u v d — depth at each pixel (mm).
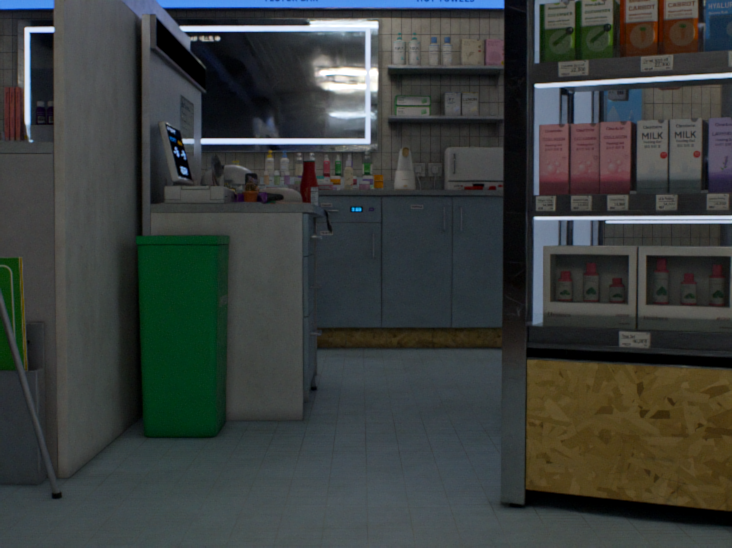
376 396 4092
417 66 6052
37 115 2990
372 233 5732
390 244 5735
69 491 2571
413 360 5244
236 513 2380
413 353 5547
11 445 2631
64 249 2682
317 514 2374
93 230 2967
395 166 6315
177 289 3221
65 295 2687
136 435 3290
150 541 2158
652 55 2261
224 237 3377
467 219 5731
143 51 3506
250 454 3016
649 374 2275
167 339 3230
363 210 5726
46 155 2672
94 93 2970
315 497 2527
